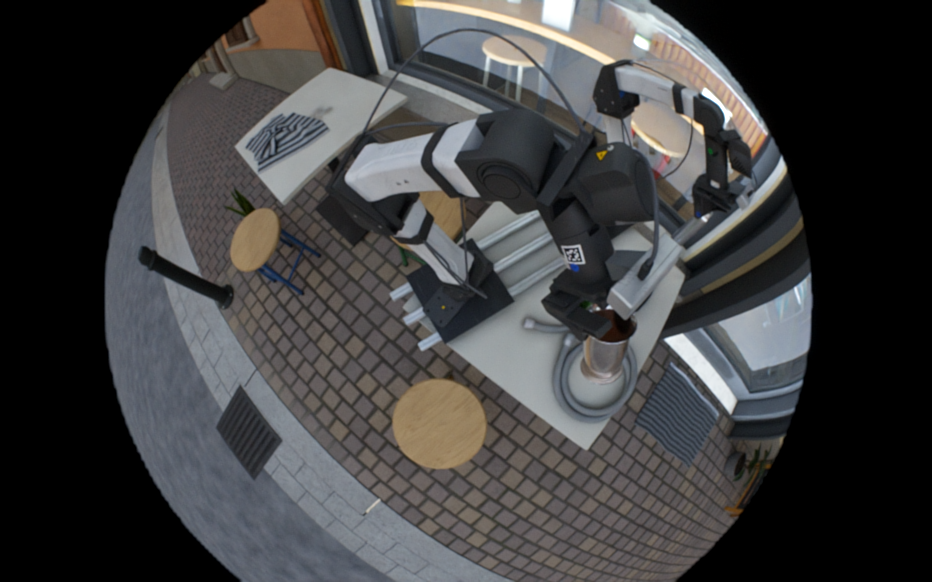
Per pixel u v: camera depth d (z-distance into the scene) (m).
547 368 0.737
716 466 1.205
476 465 1.358
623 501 1.244
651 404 1.360
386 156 0.313
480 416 0.990
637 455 1.307
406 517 1.291
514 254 0.788
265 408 1.448
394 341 1.521
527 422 1.396
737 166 0.310
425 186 0.321
